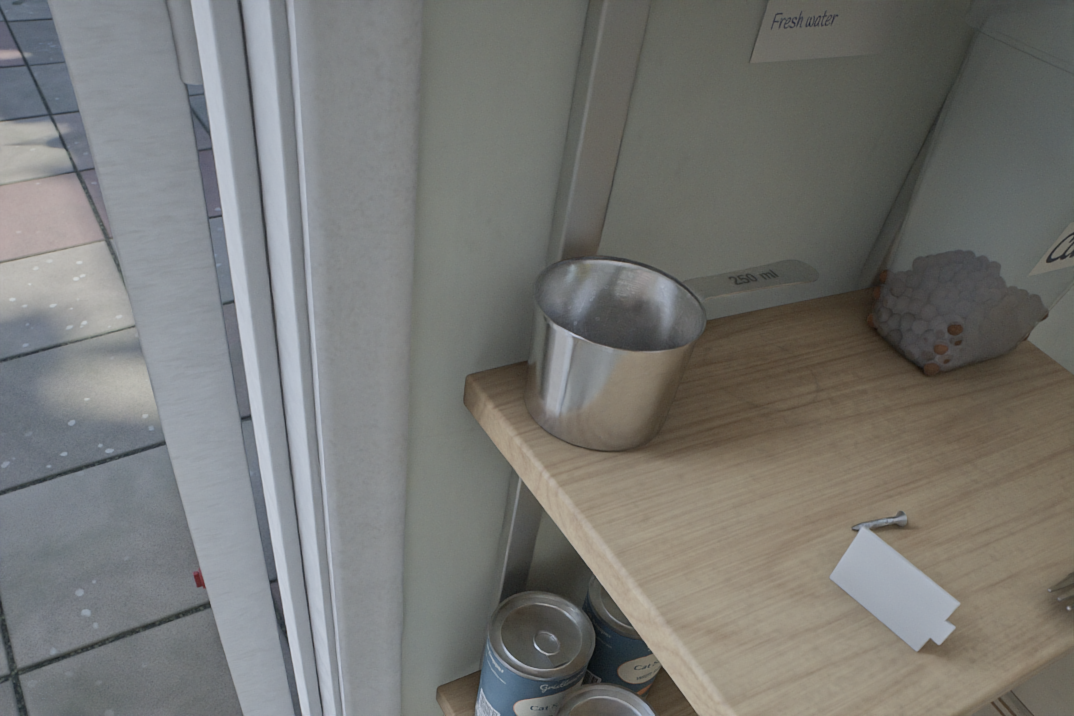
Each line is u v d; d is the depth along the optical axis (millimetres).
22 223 2084
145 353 459
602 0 284
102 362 1767
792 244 457
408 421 432
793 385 428
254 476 1601
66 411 1668
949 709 317
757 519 366
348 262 325
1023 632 344
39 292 1908
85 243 2050
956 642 337
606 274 377
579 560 635
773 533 362
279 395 418
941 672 327
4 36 2802
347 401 386
